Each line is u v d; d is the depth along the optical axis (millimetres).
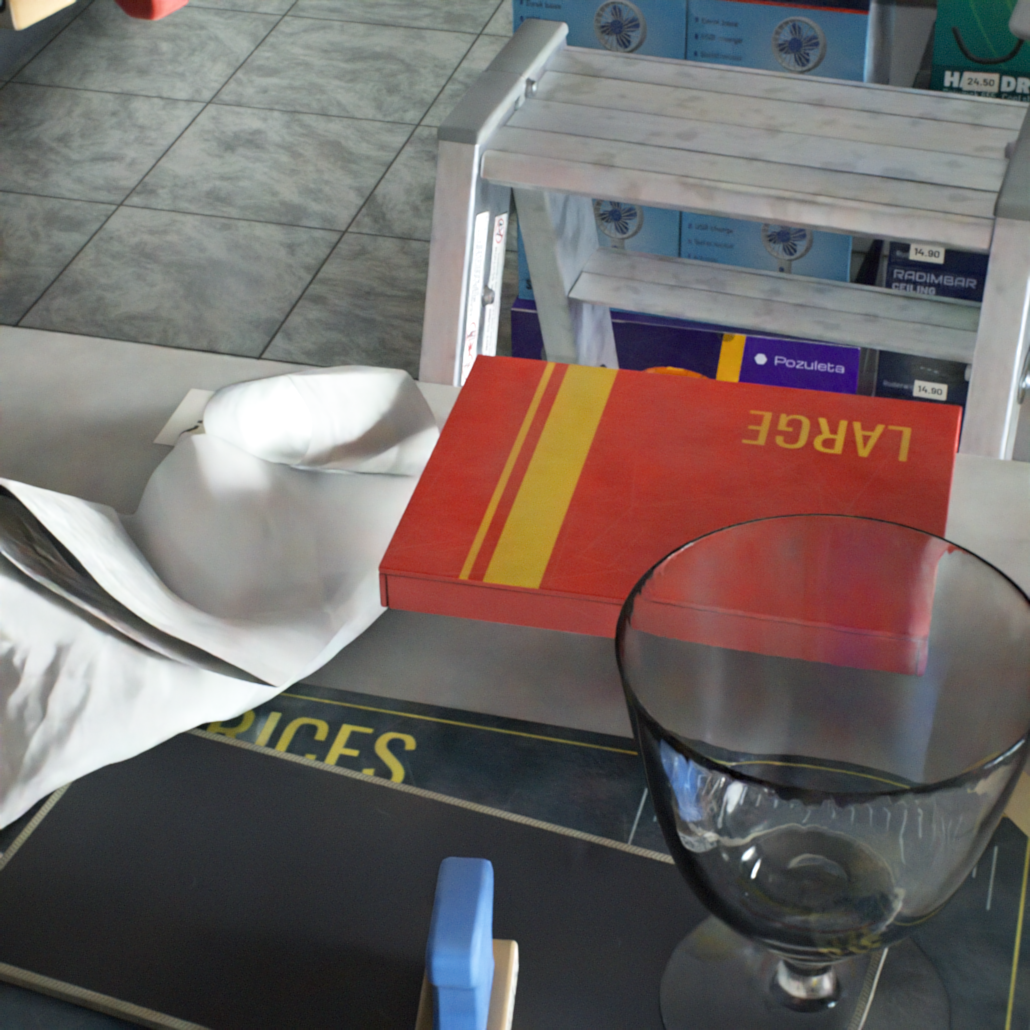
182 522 865
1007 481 934
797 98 1614
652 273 1855
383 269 2930
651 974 709
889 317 1790
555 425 860
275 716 820
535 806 779
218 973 713
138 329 2817
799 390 877
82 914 735
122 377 1013
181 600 854
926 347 1752
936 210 1473
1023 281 1448
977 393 1475
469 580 783
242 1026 695
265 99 3357
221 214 3063
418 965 714
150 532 877
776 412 865
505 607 786
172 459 869
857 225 1480
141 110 3334
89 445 969
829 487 823
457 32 3544
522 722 815
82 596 817
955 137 1558
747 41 2038
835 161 1532
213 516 858
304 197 3099
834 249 2137
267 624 825
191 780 787
